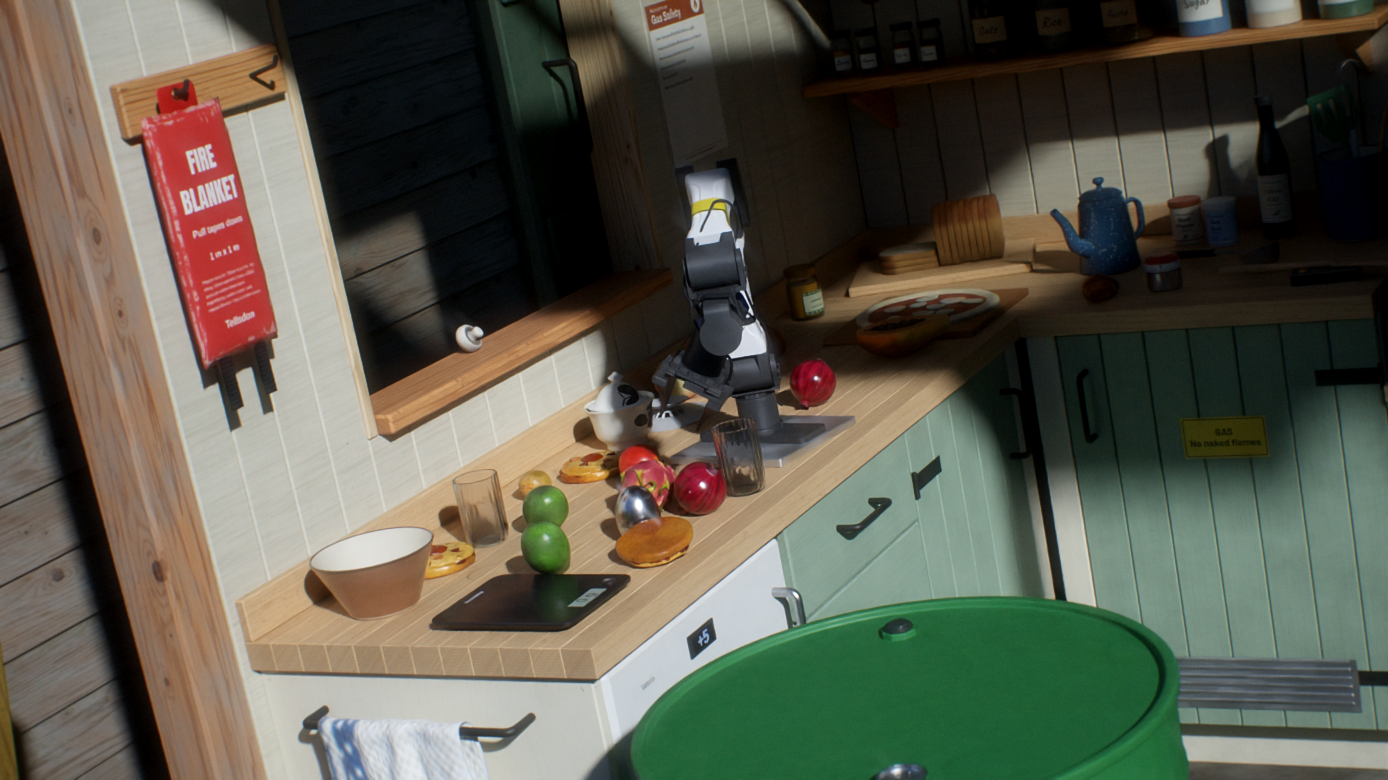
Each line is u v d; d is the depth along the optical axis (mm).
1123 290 3991
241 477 2979
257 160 3028
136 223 2822
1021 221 4522
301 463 3079
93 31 2772
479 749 2796
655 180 3949
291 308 3076
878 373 3735
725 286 3044
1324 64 4164
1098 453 3975
